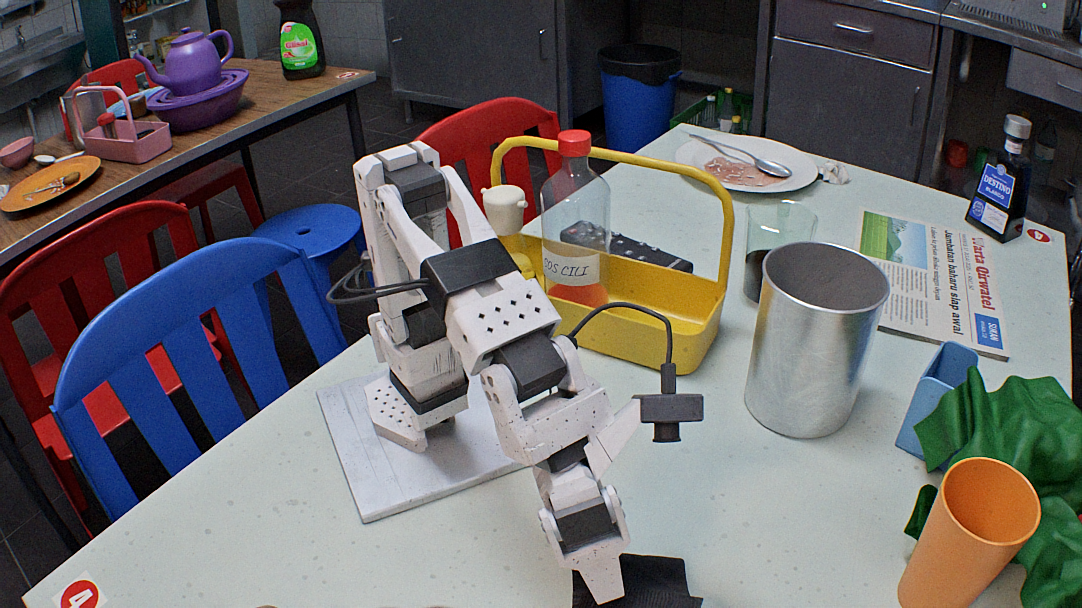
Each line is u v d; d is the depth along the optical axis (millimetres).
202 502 534
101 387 1137
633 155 653
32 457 1542
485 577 482
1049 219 2044
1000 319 697
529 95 2880
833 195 971
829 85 2121
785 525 507
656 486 549
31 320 2110
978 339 669
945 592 385
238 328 792
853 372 541
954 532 361
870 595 444
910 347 677
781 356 547
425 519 527
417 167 432
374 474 553
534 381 370
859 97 2079
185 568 476
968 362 543
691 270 793
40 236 1024
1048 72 1631
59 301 841
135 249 923
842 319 502
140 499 1453
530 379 370
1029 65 1662
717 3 2806
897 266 794
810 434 575
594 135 3192
